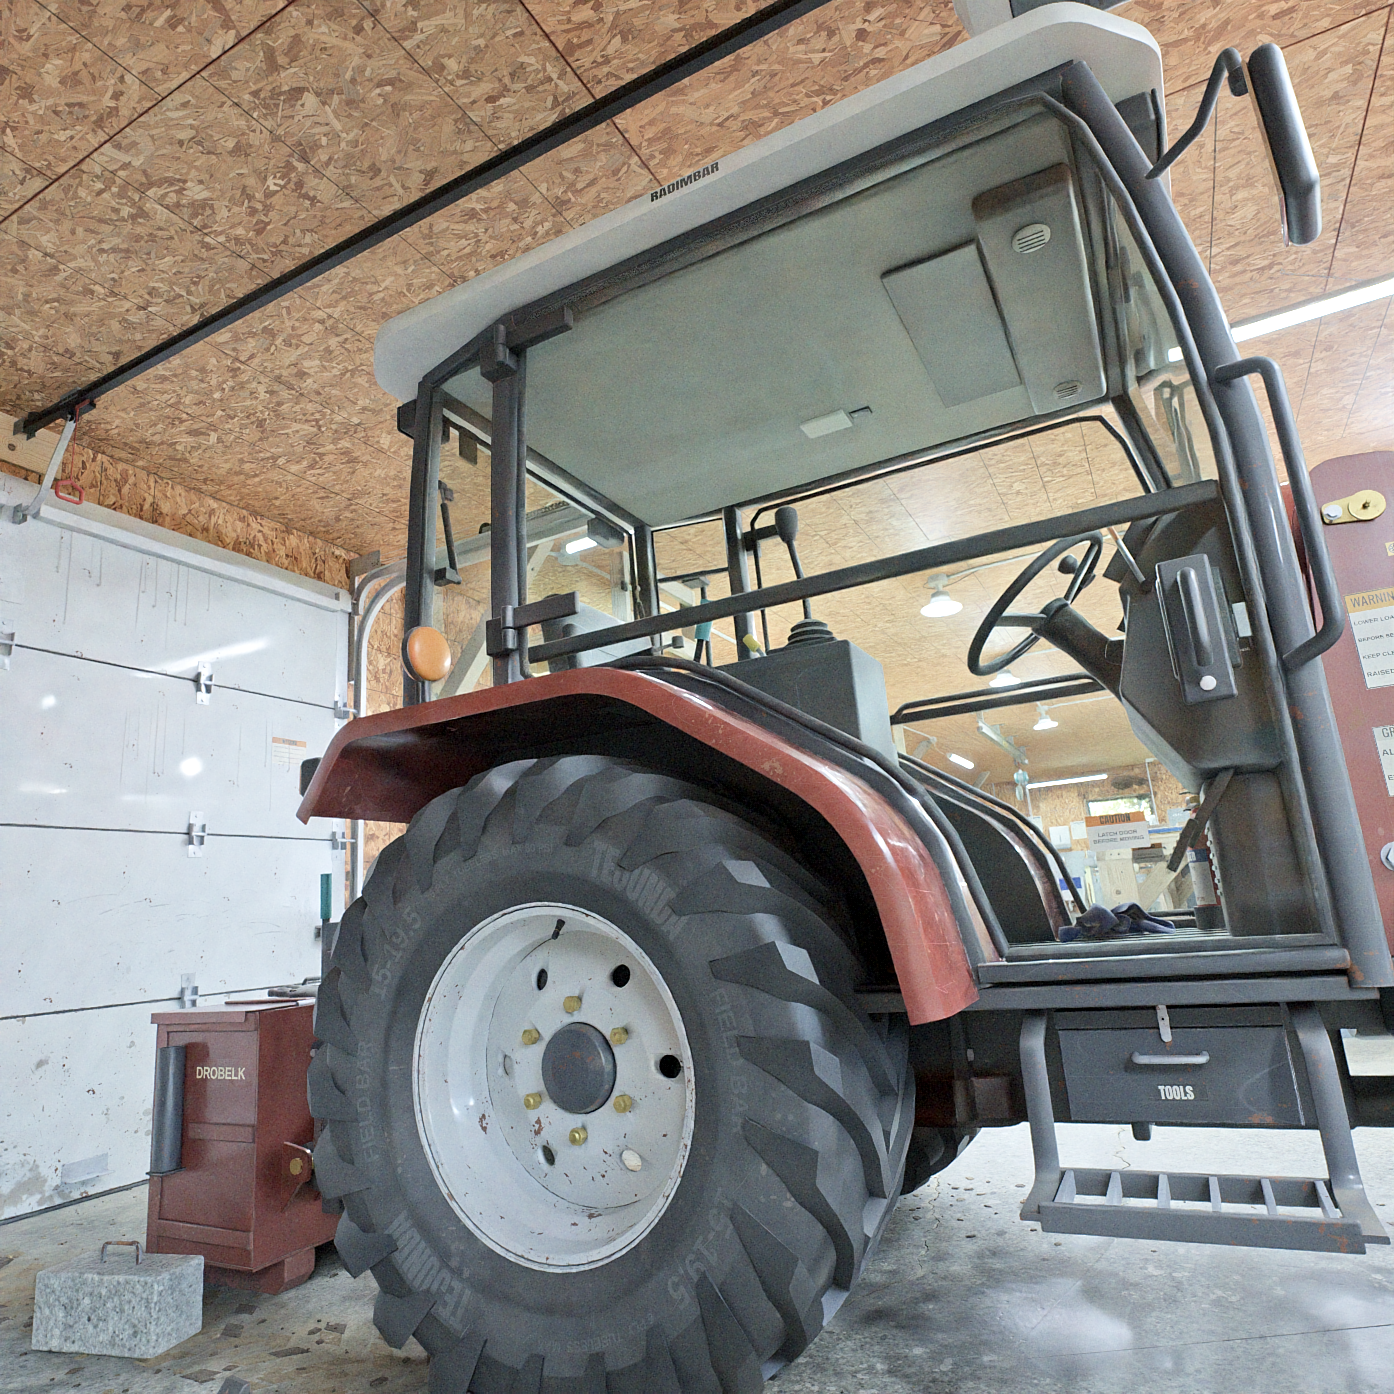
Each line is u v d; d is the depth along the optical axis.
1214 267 2.798
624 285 1.795
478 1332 1.327
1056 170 1.560
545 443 2.360
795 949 1.211
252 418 3.209
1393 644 1.170
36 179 2.152
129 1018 3.041
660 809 1.333
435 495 2.022
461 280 2.611
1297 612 1.110
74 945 2.930
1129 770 14.741
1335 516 1.220
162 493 3.544
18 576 2.972
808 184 1.601
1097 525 1.238
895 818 1.251
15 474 3.070
